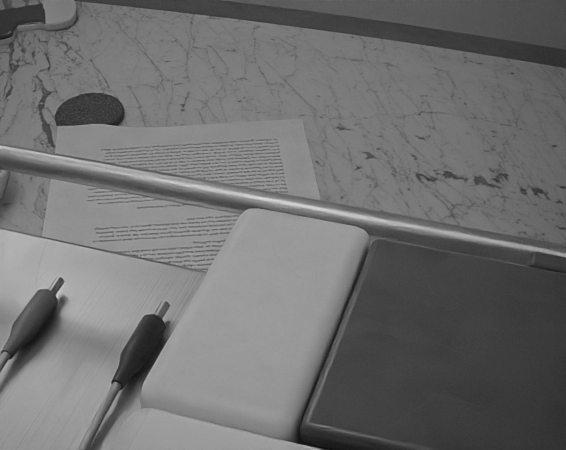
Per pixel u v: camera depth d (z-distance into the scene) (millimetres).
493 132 843
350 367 260
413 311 277
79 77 929
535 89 905
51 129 853
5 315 365
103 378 339
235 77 923
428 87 906
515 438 238
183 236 727
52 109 881
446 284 286
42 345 352
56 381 338
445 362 261
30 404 329
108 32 1007
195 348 267
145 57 959
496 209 752
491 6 1056
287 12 1041
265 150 820
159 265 389
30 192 776
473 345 266
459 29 1085
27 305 357
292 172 793
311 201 338
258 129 847
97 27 1017
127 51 970
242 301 282
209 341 269
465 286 285
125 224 740
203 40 987
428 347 265
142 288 378
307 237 305
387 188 776
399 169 797
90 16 1040
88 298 373
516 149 821
